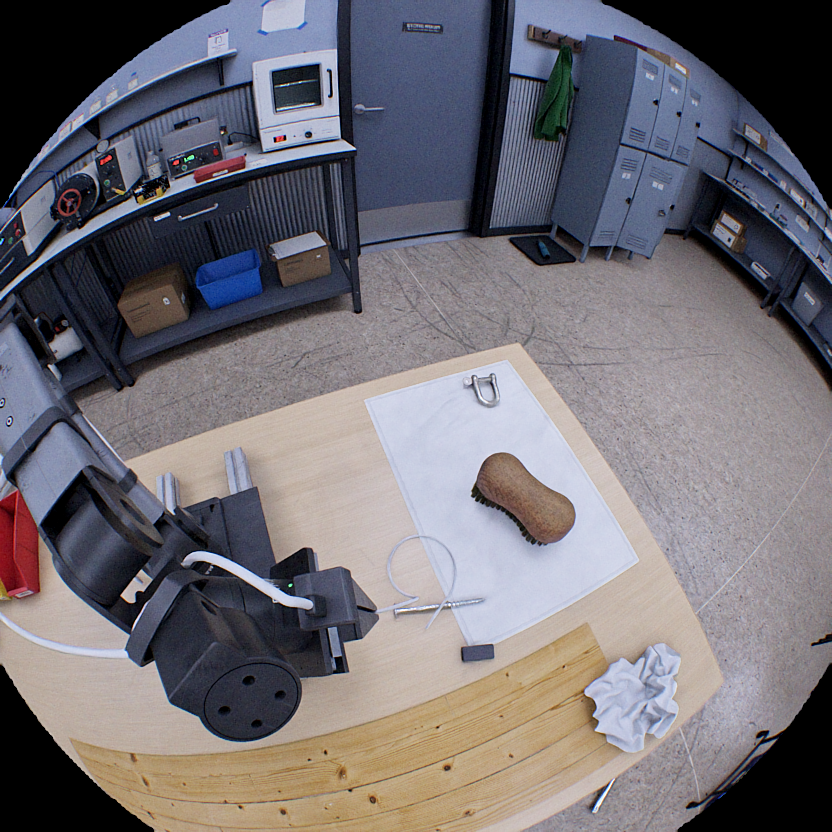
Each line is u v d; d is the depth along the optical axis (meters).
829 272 1.655
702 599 1.115
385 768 0.332
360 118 1.635
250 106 1.260
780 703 0.717
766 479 1.421
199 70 0.940
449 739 0.356
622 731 0.325
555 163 2.142
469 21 1.175
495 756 0.342
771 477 1.427
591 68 1.364
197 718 0.344
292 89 1.200
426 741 0.355
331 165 1.737
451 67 1.474
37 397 0.161
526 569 0.484
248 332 1.865
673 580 0.467
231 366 1.720
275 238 1.975
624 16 0.798
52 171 0.798
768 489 1.387
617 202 1.990
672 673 0.347
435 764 0.337
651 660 0.383
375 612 0.347
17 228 0.688
